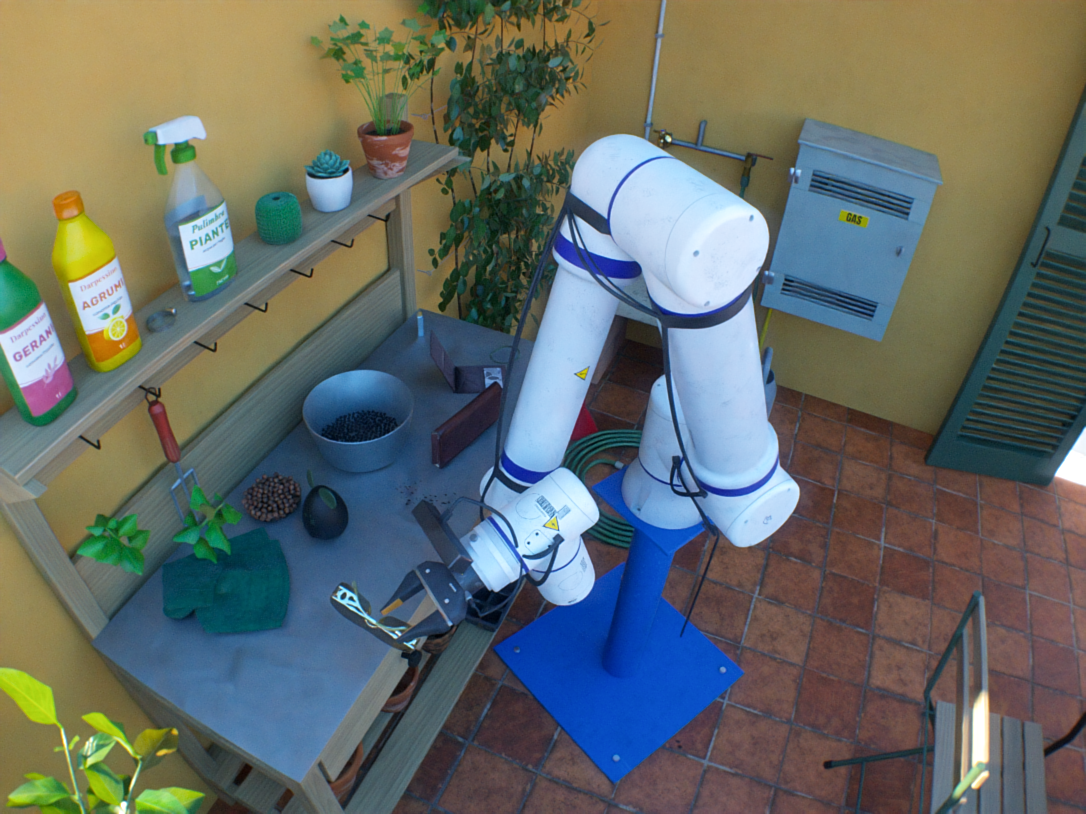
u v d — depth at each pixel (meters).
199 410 1.236
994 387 2.425
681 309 0.857
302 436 1.445
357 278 1.601
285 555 1.215
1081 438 2.783
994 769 1.313
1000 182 2.167
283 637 1.091
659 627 2.113
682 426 1.307
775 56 2.270
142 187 0.955
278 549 1.216
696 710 1.904
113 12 0.783
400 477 1.376
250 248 1.116
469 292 2.205
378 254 1.651
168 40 0.891
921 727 1.860
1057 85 1.882
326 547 1.236
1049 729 1.818
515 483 1.159
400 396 1.455
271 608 1.121
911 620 2.157
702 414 1.030
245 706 0.991
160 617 1.091
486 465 1.414
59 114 0.772
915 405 2.837
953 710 1.436
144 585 1.135
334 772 1.042
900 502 2.566
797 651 2.071
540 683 1.953
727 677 1.987
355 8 1.253
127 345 0.868
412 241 1.683
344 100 1.334
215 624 1.071
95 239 0.770
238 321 1.219
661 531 1.457
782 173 2.519
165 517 1.176
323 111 1.288
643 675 1.986
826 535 2.432
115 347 0.850
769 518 1.240
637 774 1.767
